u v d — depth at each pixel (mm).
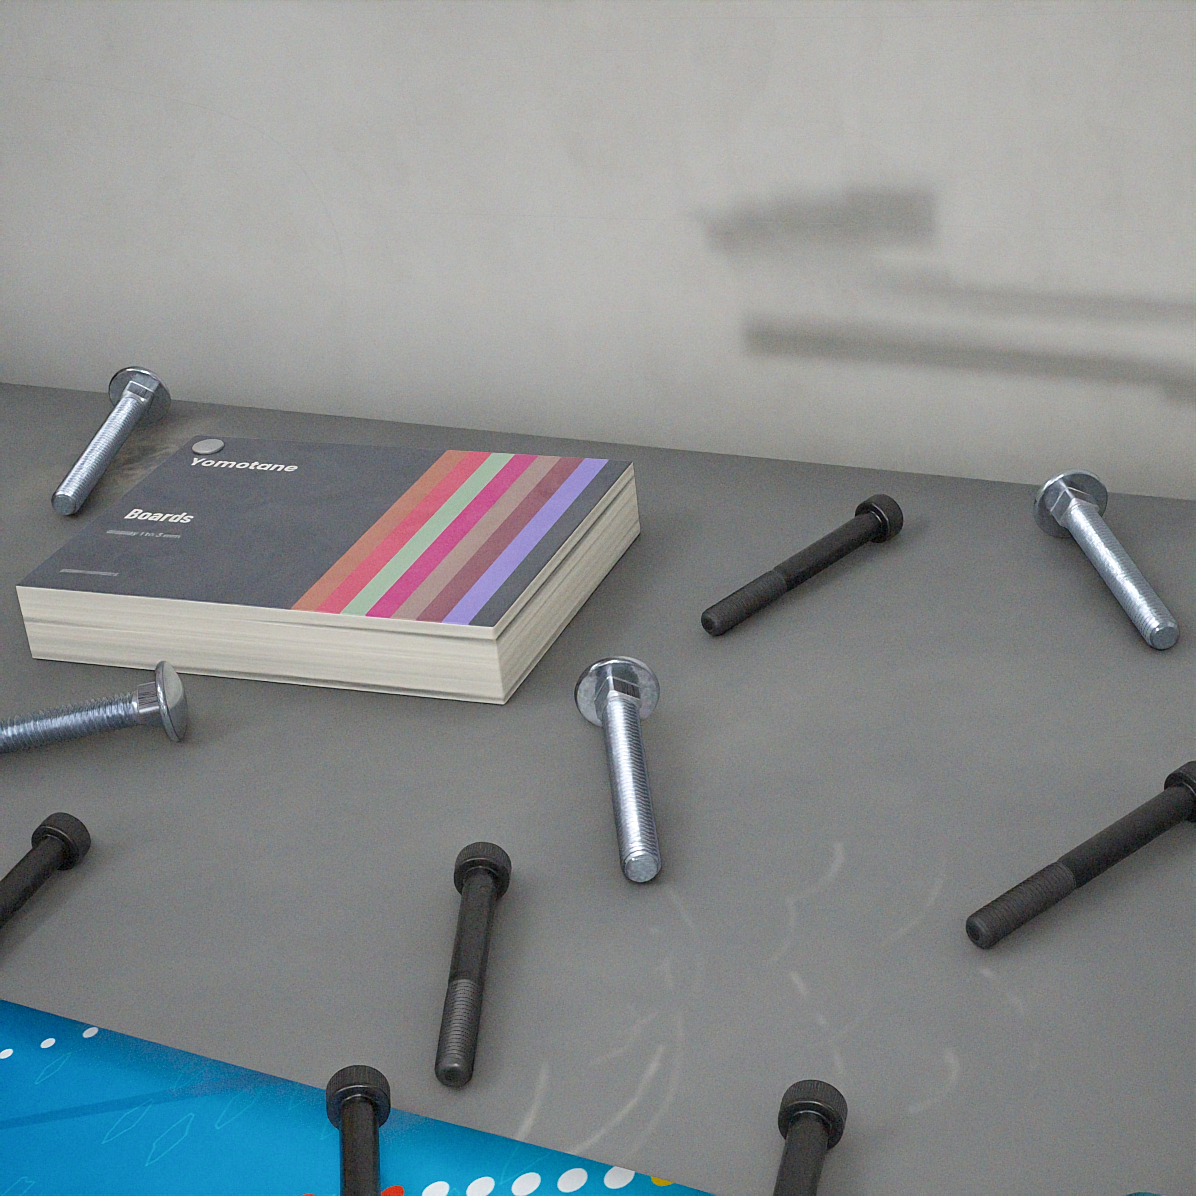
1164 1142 502
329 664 700
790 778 637
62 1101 551
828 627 705
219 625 708
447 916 599
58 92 898
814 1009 552
